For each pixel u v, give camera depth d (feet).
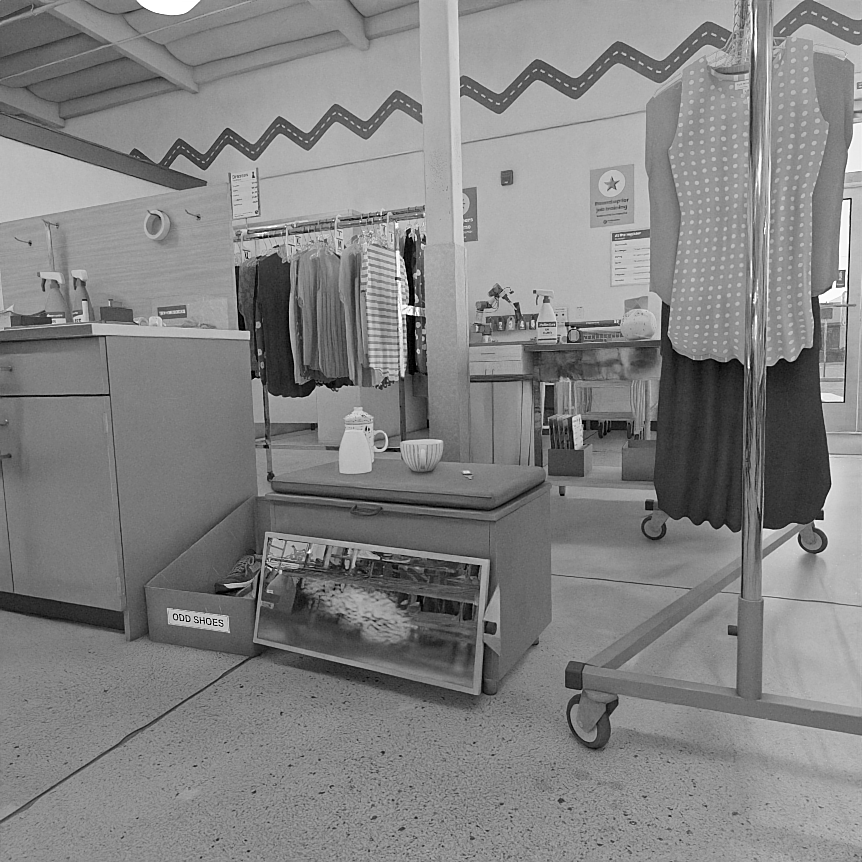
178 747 4.185
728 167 5.451
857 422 19.009
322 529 5.197
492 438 9.935
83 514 5.829
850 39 18.021
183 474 6.411
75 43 24.690
